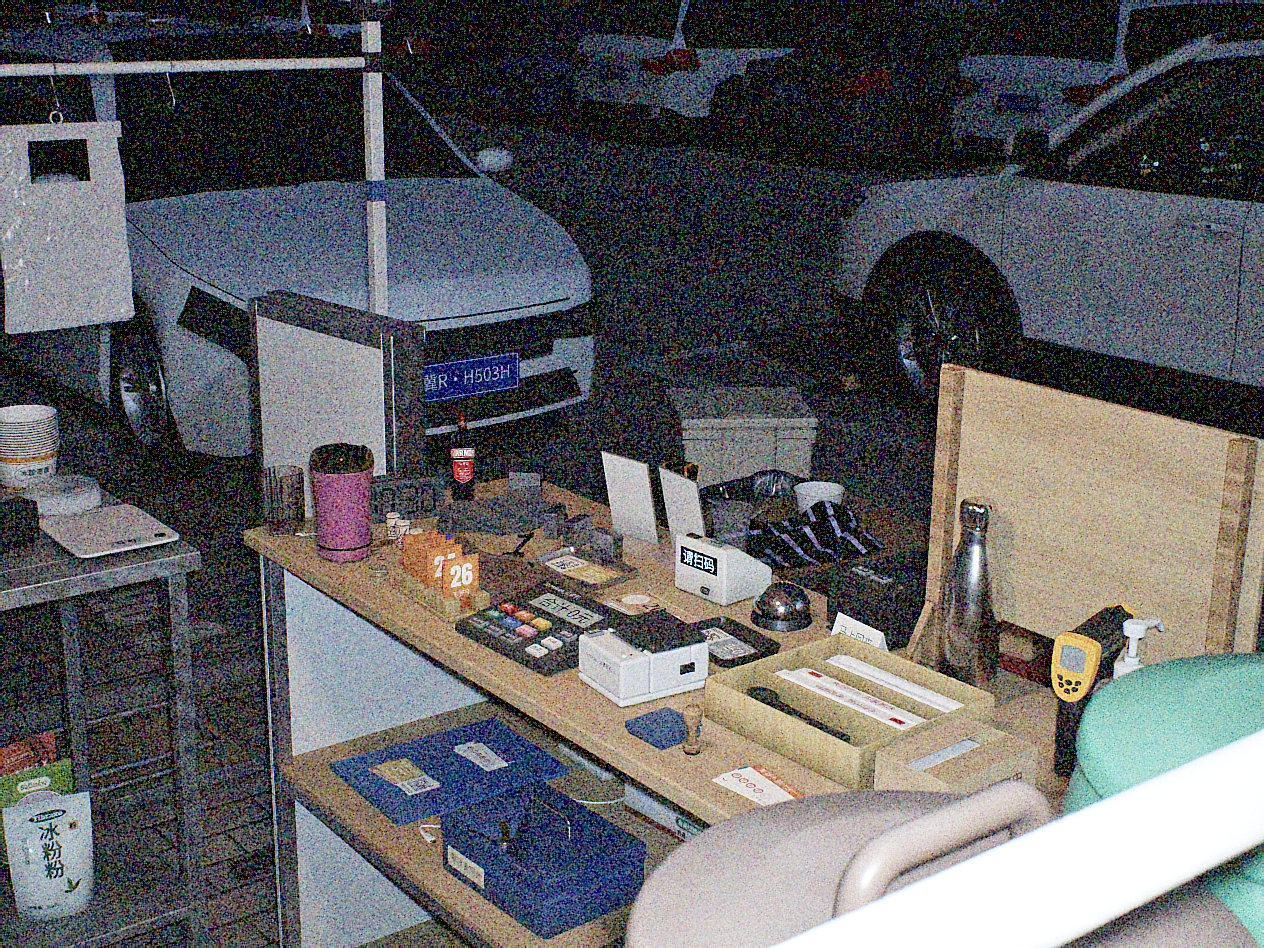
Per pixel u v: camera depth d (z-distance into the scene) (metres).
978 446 2.055
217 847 3.509
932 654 2.143
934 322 6.931
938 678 2.032
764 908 0.553
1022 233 6.448
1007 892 0.321
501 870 2.330
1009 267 6.539
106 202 3.132
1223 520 1.772
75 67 3.037
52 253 3.085
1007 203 6.484
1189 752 0.676
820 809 0.629
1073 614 1.980
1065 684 1.857
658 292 9.720
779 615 2.290
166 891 2.921
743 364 7.944
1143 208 5.998
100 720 3.947
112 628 4.666
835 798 0.644
